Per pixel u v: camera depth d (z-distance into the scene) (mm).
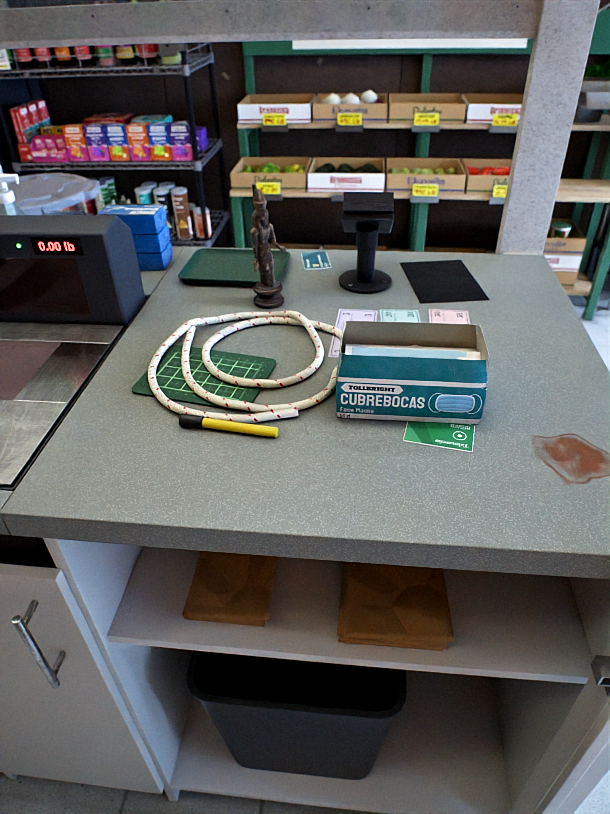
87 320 973
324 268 1132
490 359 859
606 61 2666
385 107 2610
